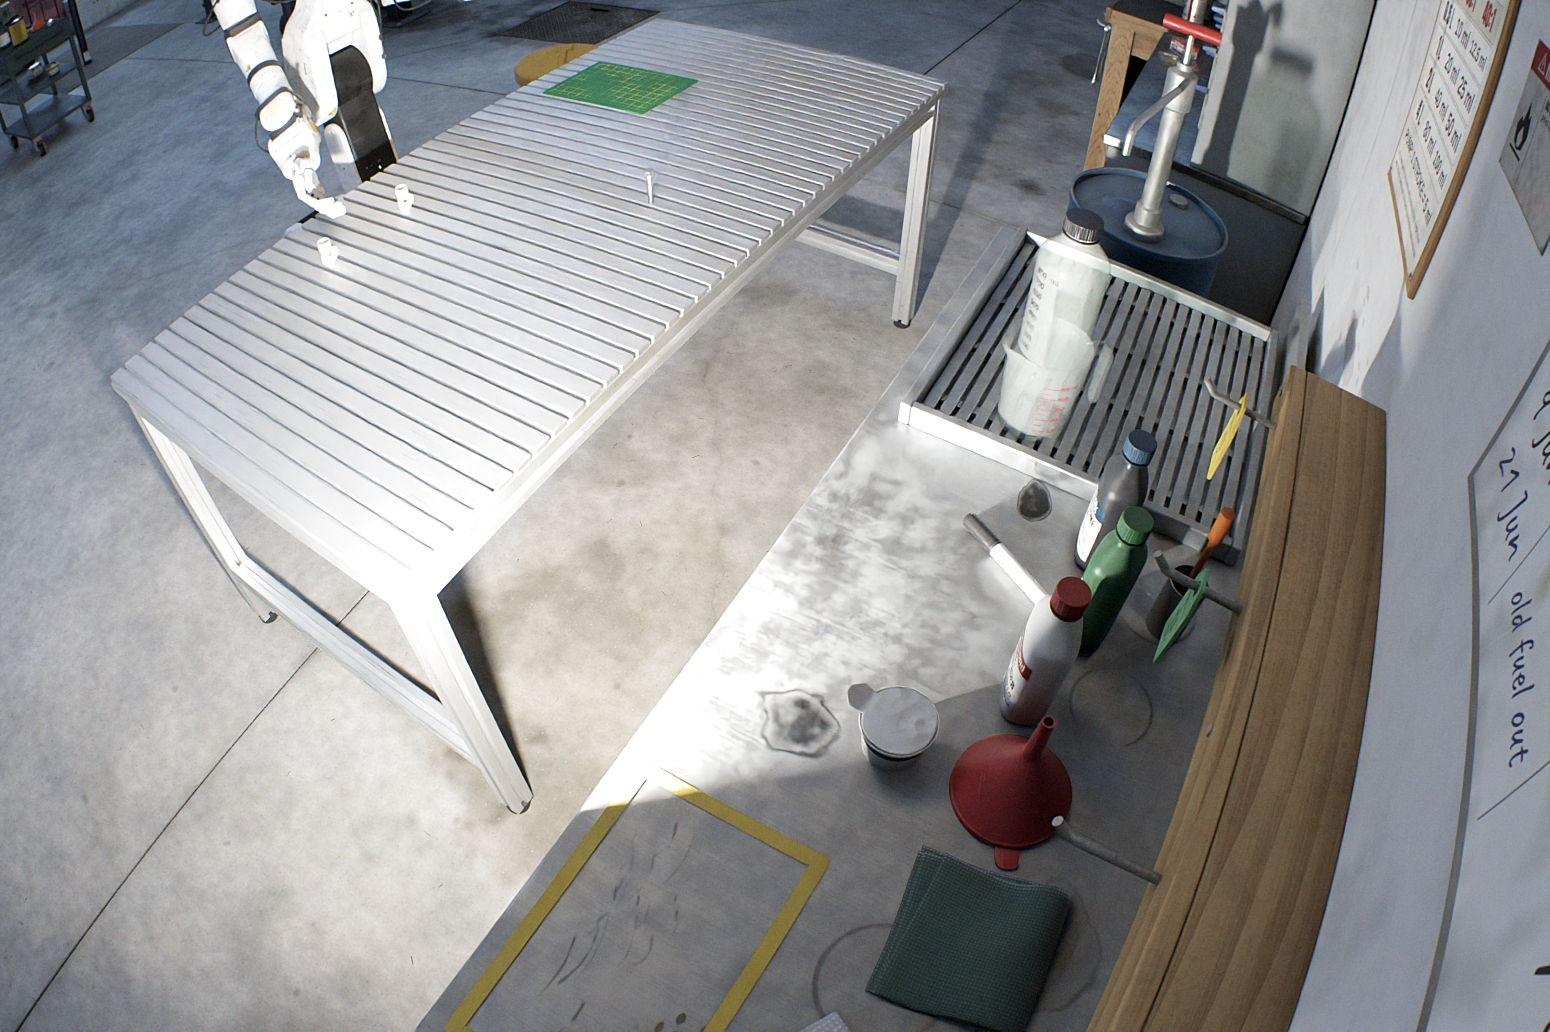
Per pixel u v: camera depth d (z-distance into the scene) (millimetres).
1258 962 400
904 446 1051
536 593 2018
